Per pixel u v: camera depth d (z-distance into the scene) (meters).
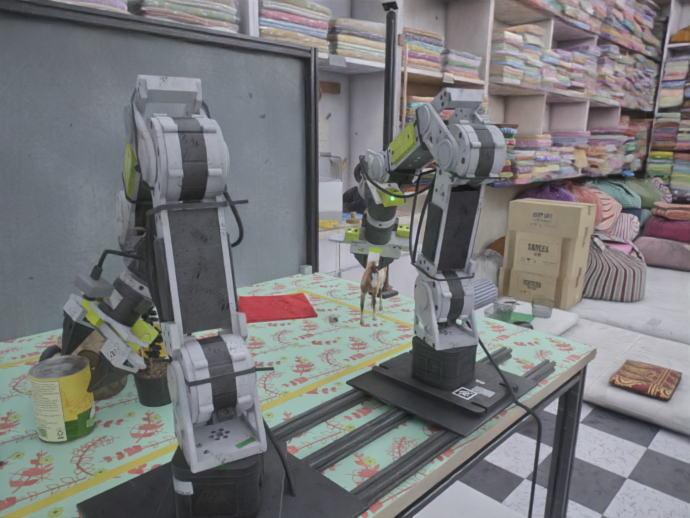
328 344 1.071
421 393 0.806
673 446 1.949
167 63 1.208
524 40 3.066
